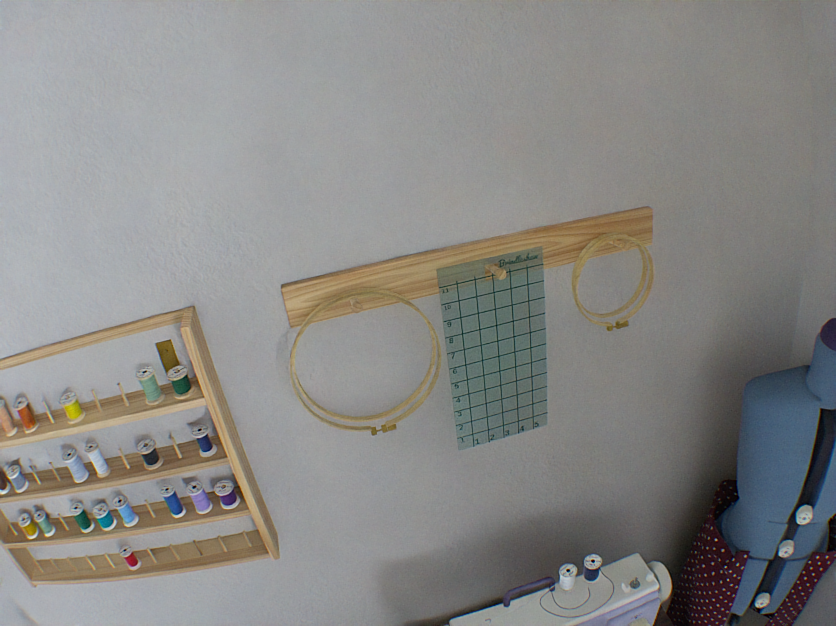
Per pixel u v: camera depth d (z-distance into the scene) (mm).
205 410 848
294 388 803
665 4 736
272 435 894
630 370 1014
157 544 939
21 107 591
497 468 1035
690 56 781
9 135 601
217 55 644
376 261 813
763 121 861
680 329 1005
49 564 890
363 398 904
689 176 873
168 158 684
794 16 779
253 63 661
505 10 700
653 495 1198
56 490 775
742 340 1065
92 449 780
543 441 1034
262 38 649
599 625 873
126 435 833
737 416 1165
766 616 1191
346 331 848
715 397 1113
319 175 743
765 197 930
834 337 734
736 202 918
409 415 938
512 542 1140
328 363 863
